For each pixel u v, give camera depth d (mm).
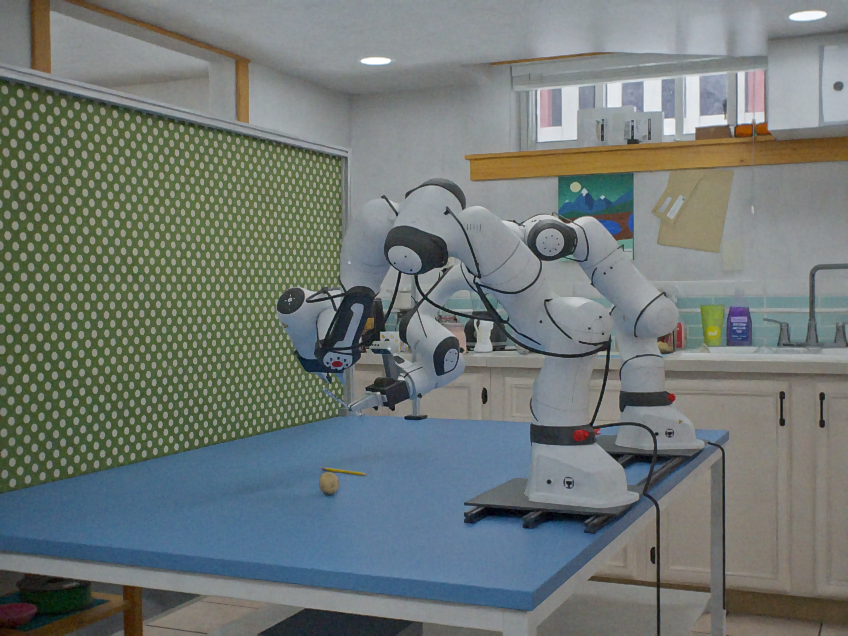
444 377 2835
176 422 2907
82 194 2573
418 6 3462
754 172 4314
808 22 3719
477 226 1992
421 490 2335
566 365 2057
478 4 3444
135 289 2751
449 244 2017
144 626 3783
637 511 2149
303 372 3522
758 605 3848
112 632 3719
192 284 2971
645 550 3933
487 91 4754
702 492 3834
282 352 3403
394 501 2215
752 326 4325
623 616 3076
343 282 2189
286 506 2174
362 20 3633
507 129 4722
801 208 4247
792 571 3731
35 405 2435
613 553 2013
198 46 3927
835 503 3658
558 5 3466
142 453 2778
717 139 4329
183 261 2934
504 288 2036
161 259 2847
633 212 4504
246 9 3478
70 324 2537
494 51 4122
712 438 3104
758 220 4313
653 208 4466
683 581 3865
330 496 2276
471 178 4775
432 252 1997
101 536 1920
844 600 3667
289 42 3942
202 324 3014
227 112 4175
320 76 4567
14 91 2375
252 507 2167
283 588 1719
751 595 3856
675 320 2695
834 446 3654
